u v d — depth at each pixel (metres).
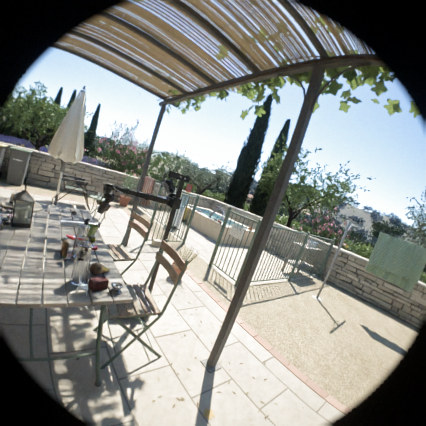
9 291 0.707
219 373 1.554
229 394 1.381
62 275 0.958
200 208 8.290
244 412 1.258
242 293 1.470
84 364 1.243
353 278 4.943
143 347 1.579
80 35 1.710
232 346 1.920
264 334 2.265
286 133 12.183
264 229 1.396
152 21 1.427
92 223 1.729
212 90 2.156
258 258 1.446
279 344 2.153
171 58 1.923
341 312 3.528
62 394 0.966
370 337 2.829
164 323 1.947
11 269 0.835
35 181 5.358
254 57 1.549
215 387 1.414
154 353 1.488
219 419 1.164
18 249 1.008
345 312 3.579
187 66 1.921
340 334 2.716
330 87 1.251
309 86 1.267
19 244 1.058
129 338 1.620
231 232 3.543
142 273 2.760
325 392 1.579
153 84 2.720
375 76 1.060
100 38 1.822
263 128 11.538
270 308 2.933
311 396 1.516
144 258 3.237
